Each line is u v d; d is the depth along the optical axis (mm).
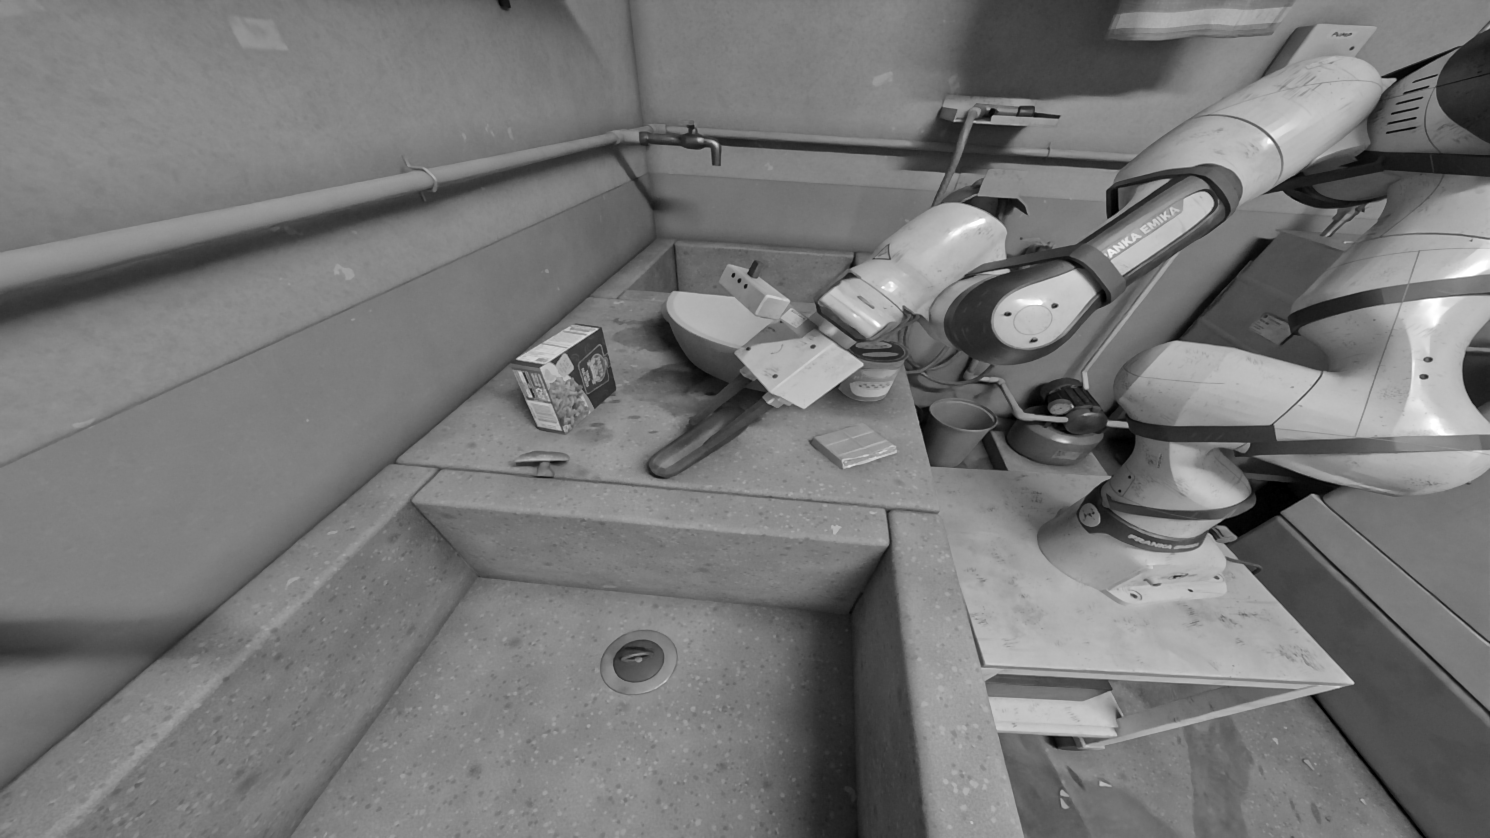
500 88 659
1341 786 933
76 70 289
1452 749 848
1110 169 1168
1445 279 375
